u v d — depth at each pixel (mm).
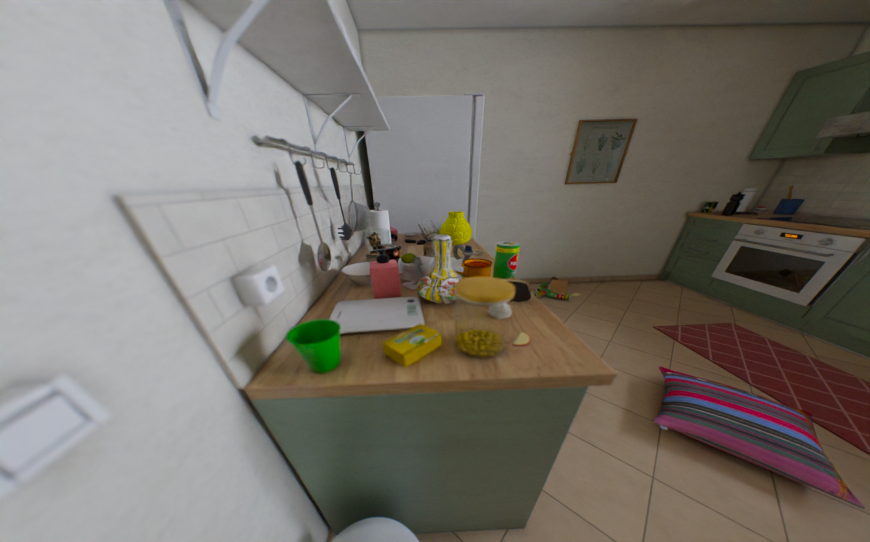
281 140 548
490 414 493
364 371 463
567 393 466
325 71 617
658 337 1779
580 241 2528
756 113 2012
